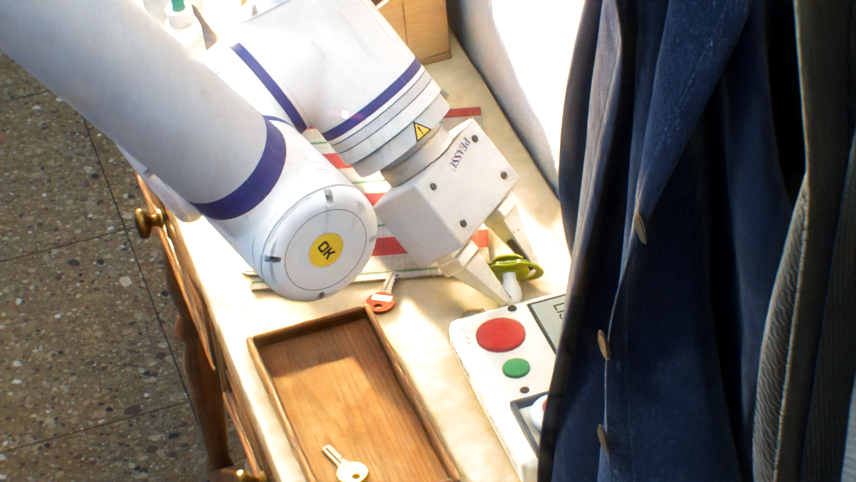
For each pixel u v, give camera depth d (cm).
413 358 207.3
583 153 153.7
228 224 191.2
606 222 152.8
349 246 192.7
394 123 203.6
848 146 117.6
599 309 156.9
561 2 207.0
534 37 218.3
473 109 234.4
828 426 124.7
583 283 156.9
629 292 147.9
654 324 149.7
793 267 123.9
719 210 150.1
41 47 173.2
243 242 192.2
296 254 190.4
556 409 165.1
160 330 341.4
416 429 199.6
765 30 142.3
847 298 120.5
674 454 153.8
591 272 155.8
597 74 145.9
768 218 143.6
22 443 325.6
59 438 325.7
